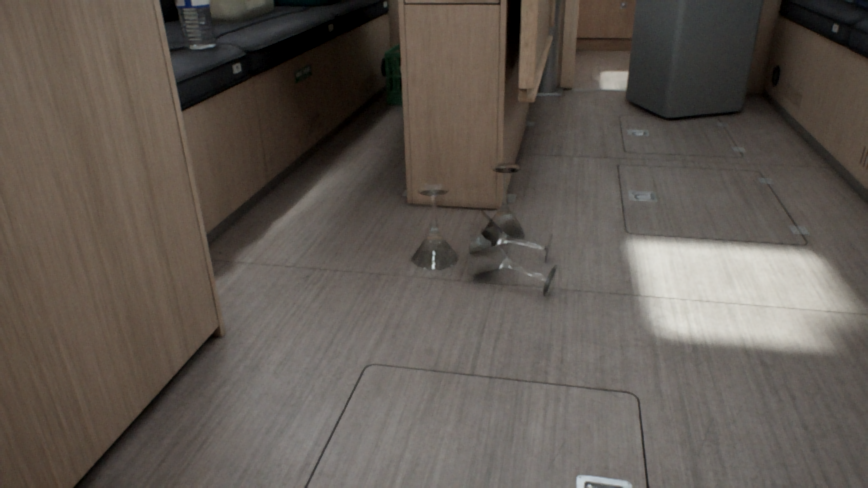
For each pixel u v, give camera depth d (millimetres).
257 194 1955
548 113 2789
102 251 962
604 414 1095
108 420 1002
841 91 2106
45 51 833
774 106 2787
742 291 1442
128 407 1047
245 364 1241
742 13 2516
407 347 1279
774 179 2044
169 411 1125
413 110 1790
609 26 3993
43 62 831
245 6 2217
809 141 2348
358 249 1667
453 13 1655
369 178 2127
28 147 817
